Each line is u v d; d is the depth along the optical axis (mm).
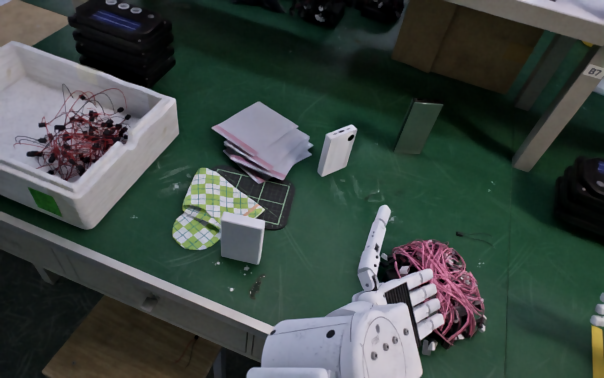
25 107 881
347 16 1392
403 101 1120
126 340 912
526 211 913
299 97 1070
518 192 949
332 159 872
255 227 656
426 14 1126
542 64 1074
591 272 827
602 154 1085
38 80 940
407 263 738
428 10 1117
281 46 1216
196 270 714
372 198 877
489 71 1178
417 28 1161
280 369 314
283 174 862
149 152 828
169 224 767
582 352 712
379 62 1232
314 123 1011
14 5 1169
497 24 1089
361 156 957
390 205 871
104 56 940
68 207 692
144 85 958
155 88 1015
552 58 1057
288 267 742
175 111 869
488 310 740
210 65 1108
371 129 1025
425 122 915
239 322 667
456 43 1157
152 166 852
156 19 927
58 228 730
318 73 1152
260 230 659
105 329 921
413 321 477
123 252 717
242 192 837
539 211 919
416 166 960
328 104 1067
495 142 1058
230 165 884
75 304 1397
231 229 671
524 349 701
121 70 955
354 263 767
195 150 898
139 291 738
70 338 898
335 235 802
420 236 829
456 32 1137
